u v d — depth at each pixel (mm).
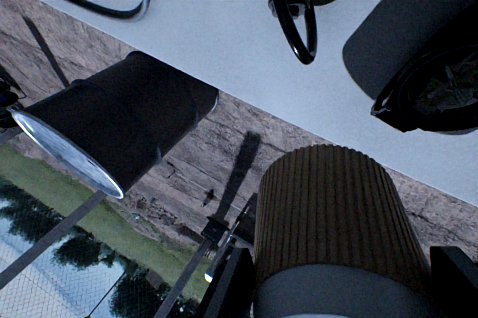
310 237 91
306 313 71
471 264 72
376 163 151
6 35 2052
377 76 153
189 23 196
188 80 1059
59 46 1748
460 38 87
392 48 139
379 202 109
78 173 1086
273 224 114
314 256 84
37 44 1894
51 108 760
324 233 91
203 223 3344
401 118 113
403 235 98
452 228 1136
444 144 164
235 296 87
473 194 181
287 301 77
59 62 1930
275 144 1321
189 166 2149
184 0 184
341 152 146
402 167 193
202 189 2406
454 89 97
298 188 122
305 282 79
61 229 3192
